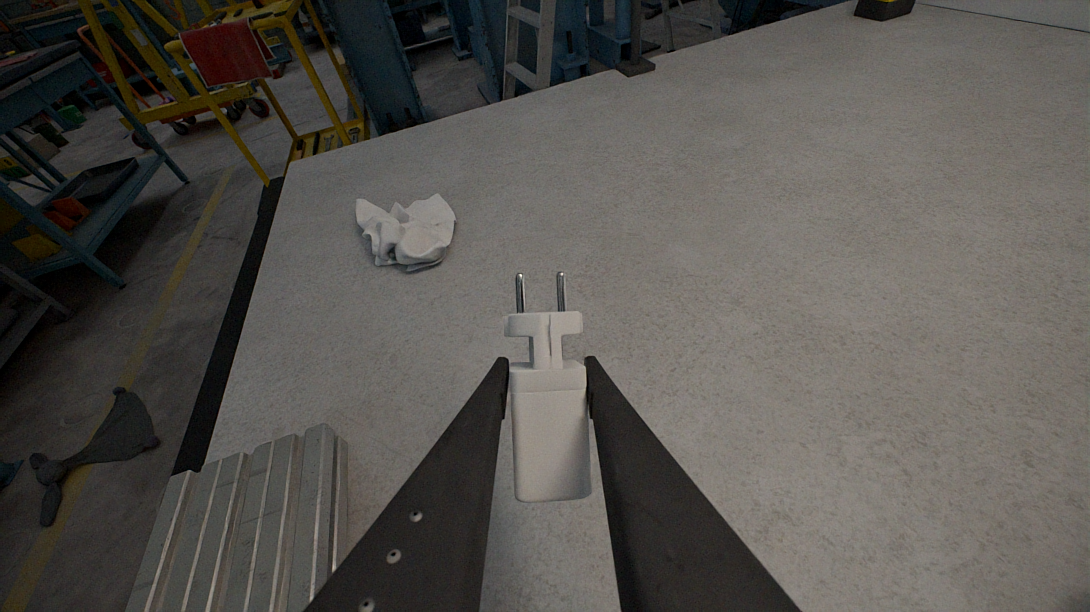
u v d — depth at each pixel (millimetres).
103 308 1945
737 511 272
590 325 400
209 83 1484
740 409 319
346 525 304
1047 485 255
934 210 432
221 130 3496
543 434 169
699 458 299
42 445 1428
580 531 279
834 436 295
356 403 381
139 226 2484
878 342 339
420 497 117
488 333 414
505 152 678
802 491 274
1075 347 311
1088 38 630
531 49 2782
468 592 96
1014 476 261
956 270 376
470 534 107
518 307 187
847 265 400
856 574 241
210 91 3533
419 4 3877
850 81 657
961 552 240
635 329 388
